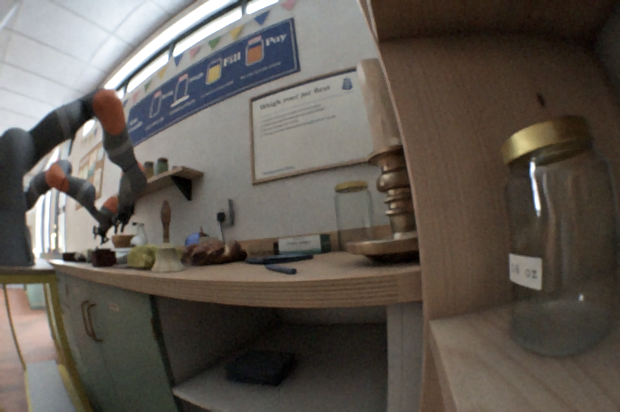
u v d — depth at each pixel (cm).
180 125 125.2
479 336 12.3
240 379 44.4
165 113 132.5
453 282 18.0
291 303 27.8
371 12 18.1
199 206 112.3
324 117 92.4
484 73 17.9
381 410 30.3
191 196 114.7
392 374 24.4
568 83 13.3
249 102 106.2
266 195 99.1
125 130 78.4
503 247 16.5
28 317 155.1
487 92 17.8
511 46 16.4
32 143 41.8
